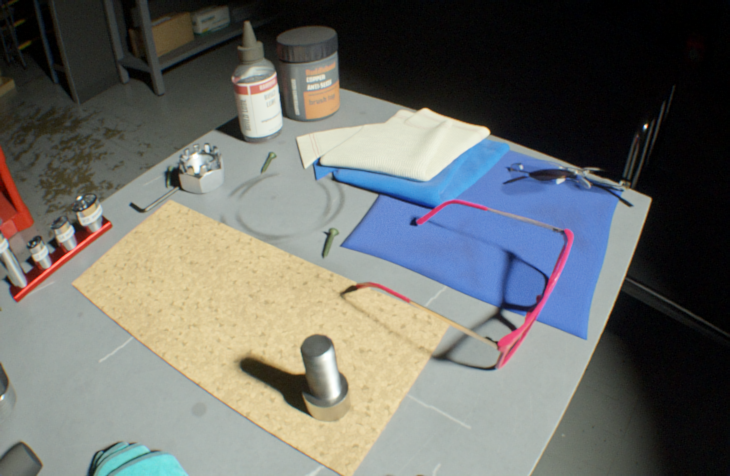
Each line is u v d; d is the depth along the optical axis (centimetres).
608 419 118.0
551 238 43.3
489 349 34.9
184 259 41.8
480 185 49.3
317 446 29.3
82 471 26.8
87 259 42.5
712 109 263.4
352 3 386.3
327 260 41.9
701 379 123.5
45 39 291.1
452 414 31.1
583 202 47.1
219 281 39.8
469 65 288.6
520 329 30.1
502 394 32.1
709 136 234.6
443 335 36.0
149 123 246.6
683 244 125.4
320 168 51.6
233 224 45.7
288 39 54.1
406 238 43.6
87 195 43.8
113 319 36.6
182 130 237.2
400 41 321.5
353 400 31.8
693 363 128.1
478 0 415.4
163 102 265.7
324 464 28.3
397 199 47.6
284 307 37.8
